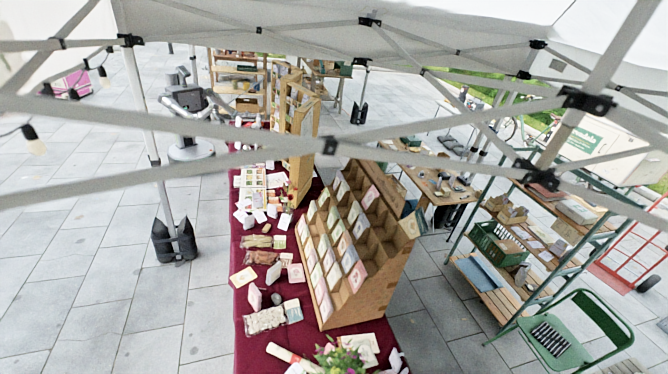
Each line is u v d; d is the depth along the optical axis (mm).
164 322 2168
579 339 2546
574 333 2589
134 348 1997
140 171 551
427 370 2151
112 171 3547
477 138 2957
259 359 1382
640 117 904
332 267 1582
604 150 4068
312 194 2519
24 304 2131
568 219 1897
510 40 2338
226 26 1721
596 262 3367
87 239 2679
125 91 5615
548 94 900
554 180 895
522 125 5666
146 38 1616
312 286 1704
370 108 6833
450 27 2108
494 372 2208
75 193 534
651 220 704
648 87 1797
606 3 1459
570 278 2158
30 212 2847
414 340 2326
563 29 2006
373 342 1526
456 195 2836
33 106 425
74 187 528
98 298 2245
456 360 2243
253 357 1386
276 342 1458
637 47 1659
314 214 1915
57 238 2642
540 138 6669
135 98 1752
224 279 2538
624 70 1901
